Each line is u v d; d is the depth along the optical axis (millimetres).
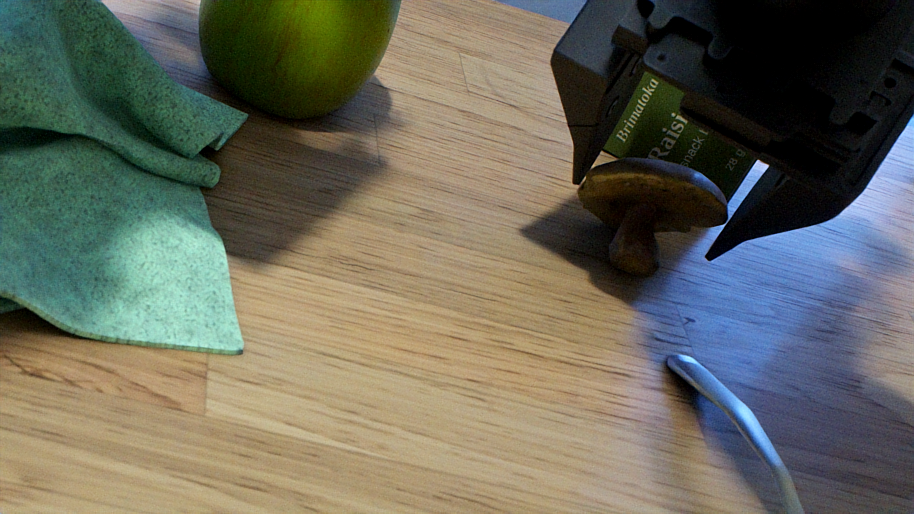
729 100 370
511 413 388
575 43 398
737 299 480
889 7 357
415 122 510
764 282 496
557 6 2370
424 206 463
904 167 624
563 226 482
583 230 485
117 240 382
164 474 327
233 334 373
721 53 367
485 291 434
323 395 369
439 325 411
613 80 403
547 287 447
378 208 453
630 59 403
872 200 584
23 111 378
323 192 450
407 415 373
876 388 462
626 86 427
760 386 440
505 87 558
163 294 375
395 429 367
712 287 481
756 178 565
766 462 383
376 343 394
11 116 380
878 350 483
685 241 502
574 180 466
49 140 402
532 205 487
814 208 388
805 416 434
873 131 375
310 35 445
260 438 347
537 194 495
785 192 390
